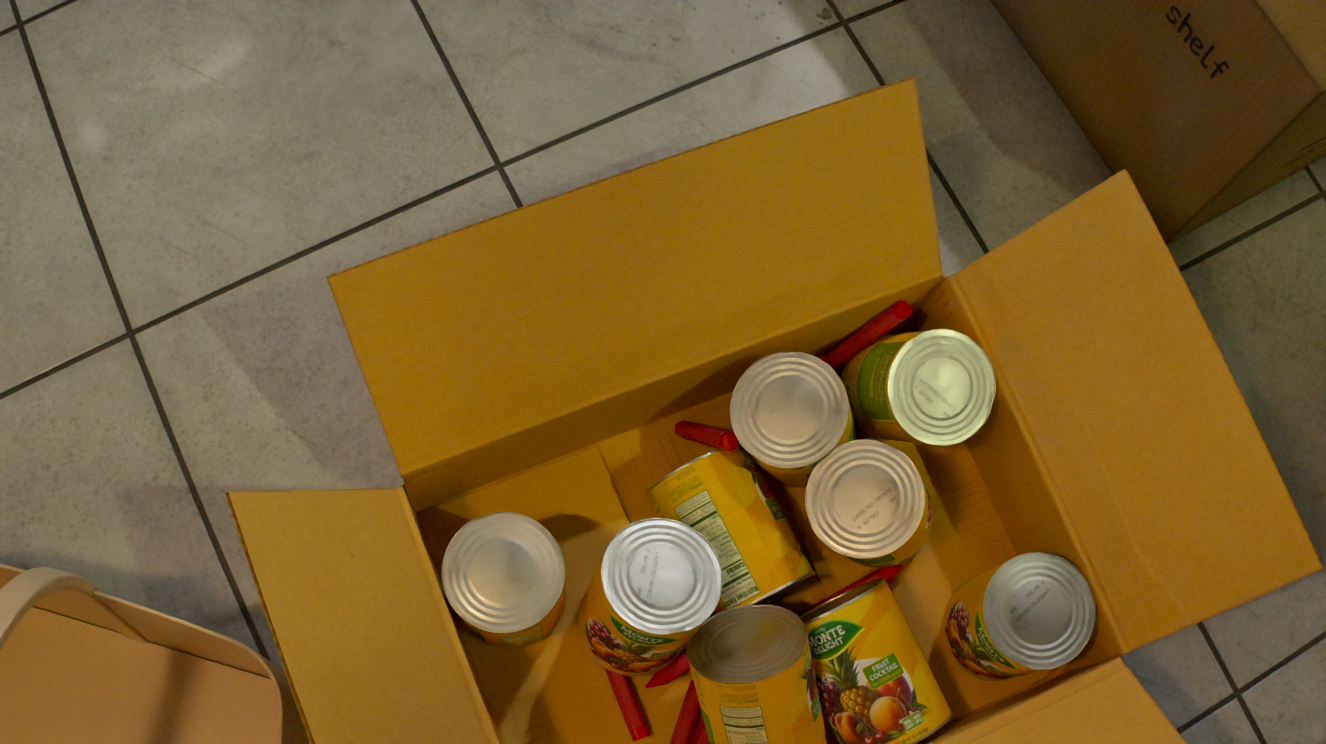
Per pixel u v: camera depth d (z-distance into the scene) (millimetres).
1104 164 1054
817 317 879
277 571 712
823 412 856
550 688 904
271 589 702
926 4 1087
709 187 805
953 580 942
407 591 795
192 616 911
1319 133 929
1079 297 837
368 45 1046
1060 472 853
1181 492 800
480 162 1021
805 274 857
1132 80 961
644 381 859
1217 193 933
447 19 1056
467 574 824
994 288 875
